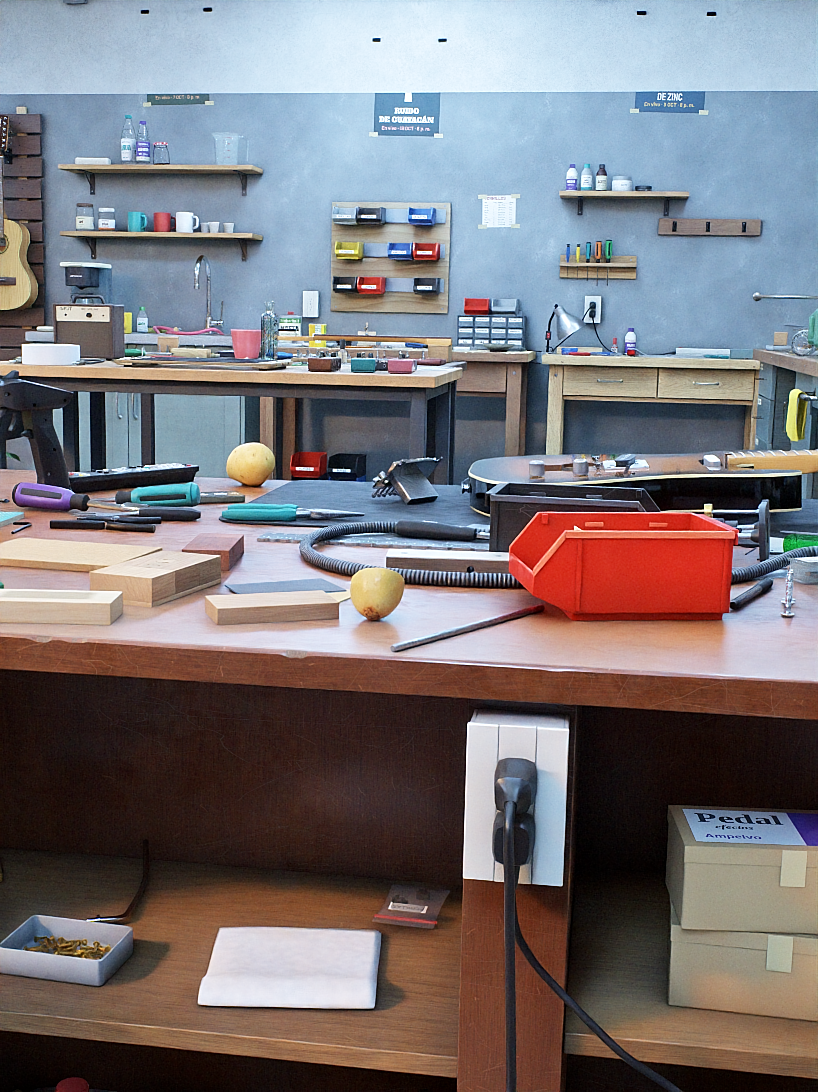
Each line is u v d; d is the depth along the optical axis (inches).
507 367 228.69
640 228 240.84
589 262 241.43
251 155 249.43
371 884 54.91
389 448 254.09
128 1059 58.68
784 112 234.10
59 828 57.44
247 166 242.39
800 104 233.50
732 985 42.72
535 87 239.77
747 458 66.46
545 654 39.41
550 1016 41.07
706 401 230.95
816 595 48.81
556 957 40.75
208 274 250.75
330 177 247.84
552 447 235.36
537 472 65.02
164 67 249.31
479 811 38.54
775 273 238.51
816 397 149.03
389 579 42.81
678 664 38.57
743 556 56.66
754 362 226.18
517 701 39.68
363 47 243.25
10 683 56.73
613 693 38.00
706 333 241.94
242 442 239.52
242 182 250.31
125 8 248.70
